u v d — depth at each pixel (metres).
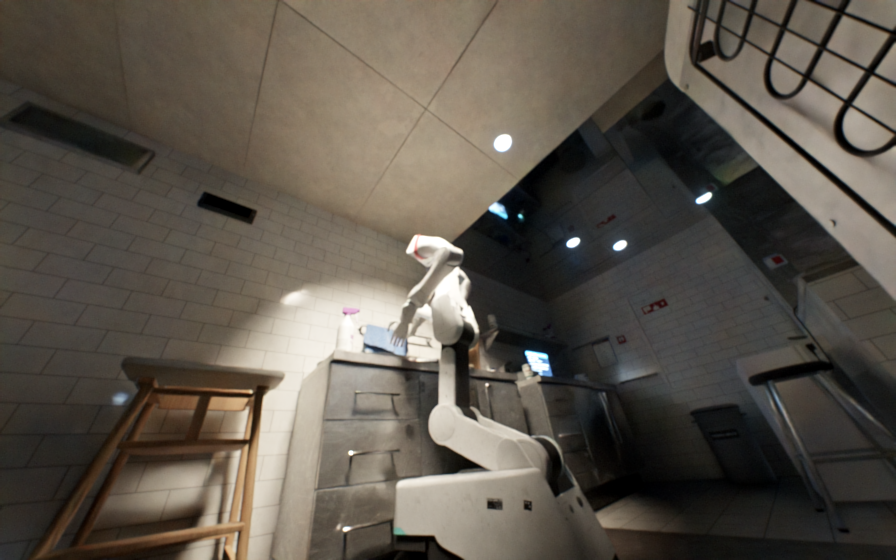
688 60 0.352
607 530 1.405
